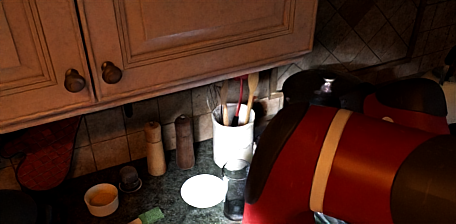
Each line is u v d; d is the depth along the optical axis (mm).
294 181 409
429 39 1636
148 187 1265
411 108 744
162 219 1170
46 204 1097
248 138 1269
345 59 1505
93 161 1290
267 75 1396
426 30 1605
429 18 1575
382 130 395
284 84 1262
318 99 1175
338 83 1225
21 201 1072
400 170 368
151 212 1176
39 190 1213
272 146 419
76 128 1160
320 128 403
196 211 1192
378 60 1581
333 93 1189
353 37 1465
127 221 1165
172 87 887
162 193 1246
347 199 389
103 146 1277
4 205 1050
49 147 1150
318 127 404
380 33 1509
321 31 1392
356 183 382
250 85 1255
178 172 1314
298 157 403
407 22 1537
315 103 1168
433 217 355
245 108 1311
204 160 1357
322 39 1412
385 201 374
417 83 752
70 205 1211
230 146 1264
